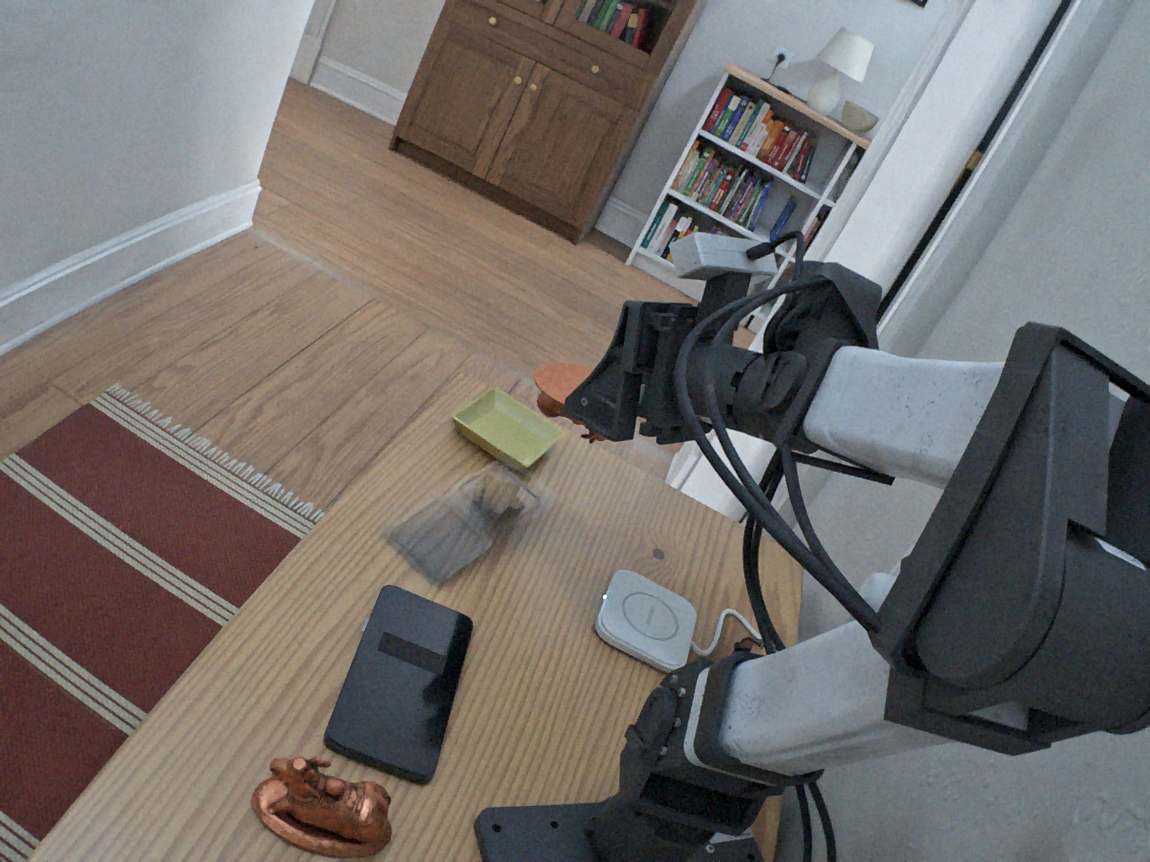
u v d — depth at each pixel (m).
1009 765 0.424
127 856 0.390
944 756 0.495
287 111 3.713
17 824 1.046
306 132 3.598
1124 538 0.280
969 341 0.830
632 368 0.613
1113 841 0.312
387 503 0.709
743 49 3.587
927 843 0.454
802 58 3.540
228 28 2.031
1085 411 0.262
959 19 1.669
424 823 0.493
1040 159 0.846
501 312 3.009
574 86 3.482
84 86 1.628
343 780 0.462
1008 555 0.252
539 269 3.436
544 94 3.532
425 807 0.503
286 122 3.602
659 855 0.480
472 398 0.884
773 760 0.401
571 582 0.729
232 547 1.692
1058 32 1.590
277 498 1.861
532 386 2.706
